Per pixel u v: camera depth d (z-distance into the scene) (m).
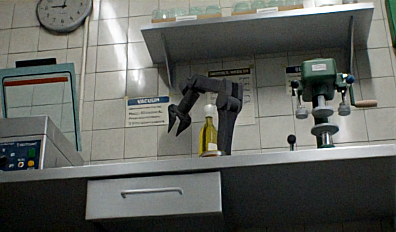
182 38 2.744
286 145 2.669
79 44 3.041
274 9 2.650
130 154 2.749
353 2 2.672
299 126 2.700
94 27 3.074
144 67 2.934
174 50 2.832
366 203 2.269
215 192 1.892
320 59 2.235
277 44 2.806
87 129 2.832
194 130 2.758
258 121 2.736
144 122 2.805
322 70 2.208
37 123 2.229
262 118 2.739
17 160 2.175
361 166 1.930
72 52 3.026
